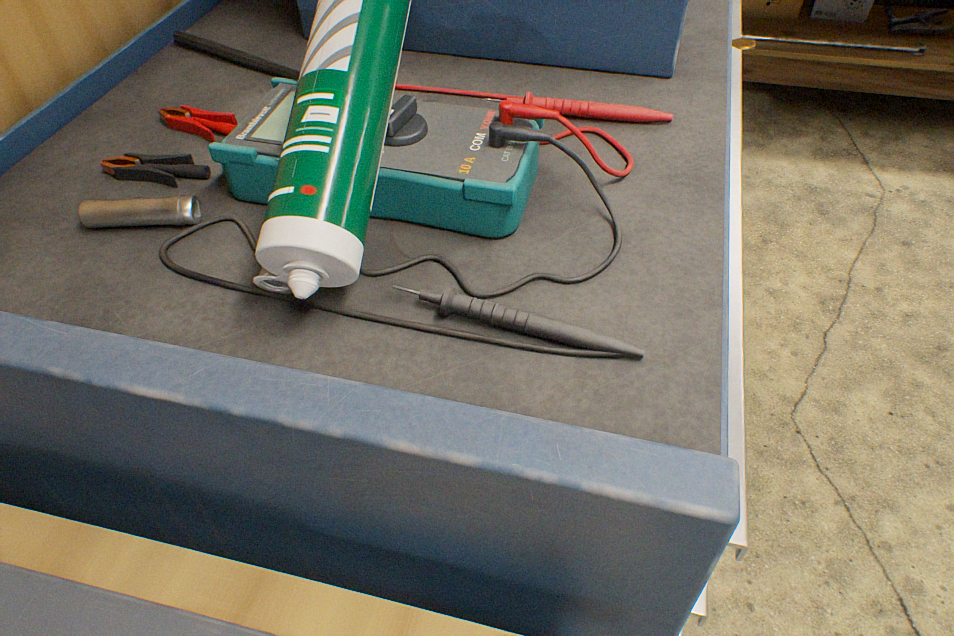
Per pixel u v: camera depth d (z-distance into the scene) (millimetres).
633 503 270
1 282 384
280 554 407
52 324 336
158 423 325
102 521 443
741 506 354
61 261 396
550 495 282
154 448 346
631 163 450
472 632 329
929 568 1263
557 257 393
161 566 354
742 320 444
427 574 372
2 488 444
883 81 2147
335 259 323
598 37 526
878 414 1496
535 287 376
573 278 375
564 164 457
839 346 1631
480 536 324
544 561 326
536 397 324
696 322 356
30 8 488
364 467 305
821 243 1889
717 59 556
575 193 435
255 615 337
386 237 407
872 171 2118
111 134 489
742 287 466
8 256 399
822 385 1552
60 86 522
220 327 358
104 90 529
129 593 345
